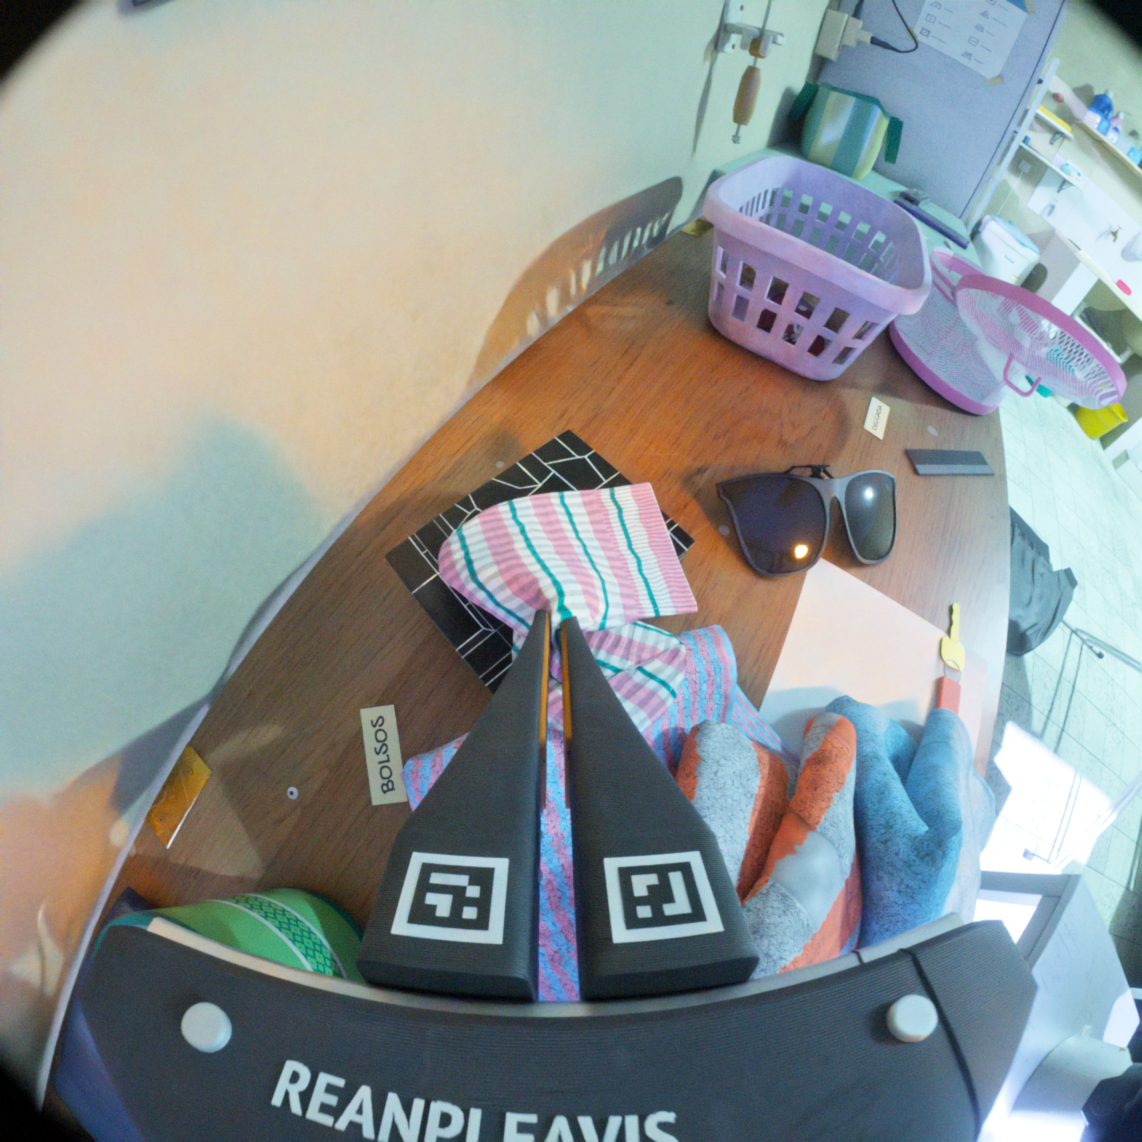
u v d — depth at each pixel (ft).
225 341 0.456
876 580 0.895
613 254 1.290
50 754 0.372
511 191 0.752
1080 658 3.586
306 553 0.845
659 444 0.996
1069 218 3.995
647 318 1.202
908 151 1.937
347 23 0.254
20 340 0.194
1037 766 3.044
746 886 0.421
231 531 0.635
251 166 0.324
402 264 0.659
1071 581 3.906
